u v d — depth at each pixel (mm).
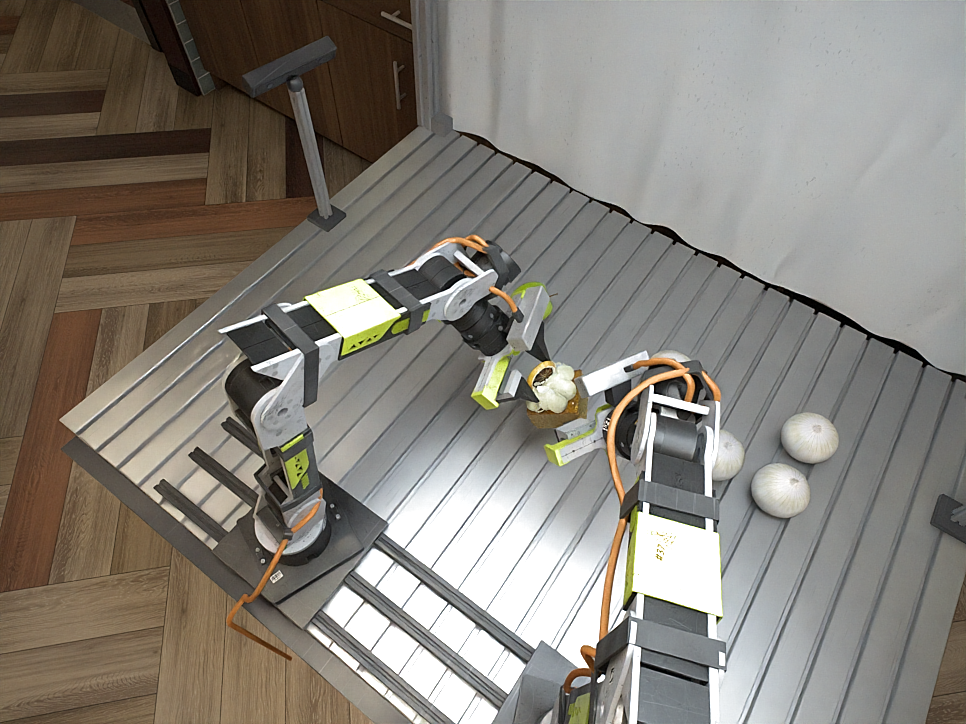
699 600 484
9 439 1869
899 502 1036
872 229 1091
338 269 1268
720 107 1097
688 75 1073
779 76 992
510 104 1357
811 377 1160
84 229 2317
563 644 903
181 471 1024
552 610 927
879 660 907
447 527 988
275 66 1016
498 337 825
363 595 911
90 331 2081
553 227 1343
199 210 2388
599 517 1005
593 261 1295
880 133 968
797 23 928
